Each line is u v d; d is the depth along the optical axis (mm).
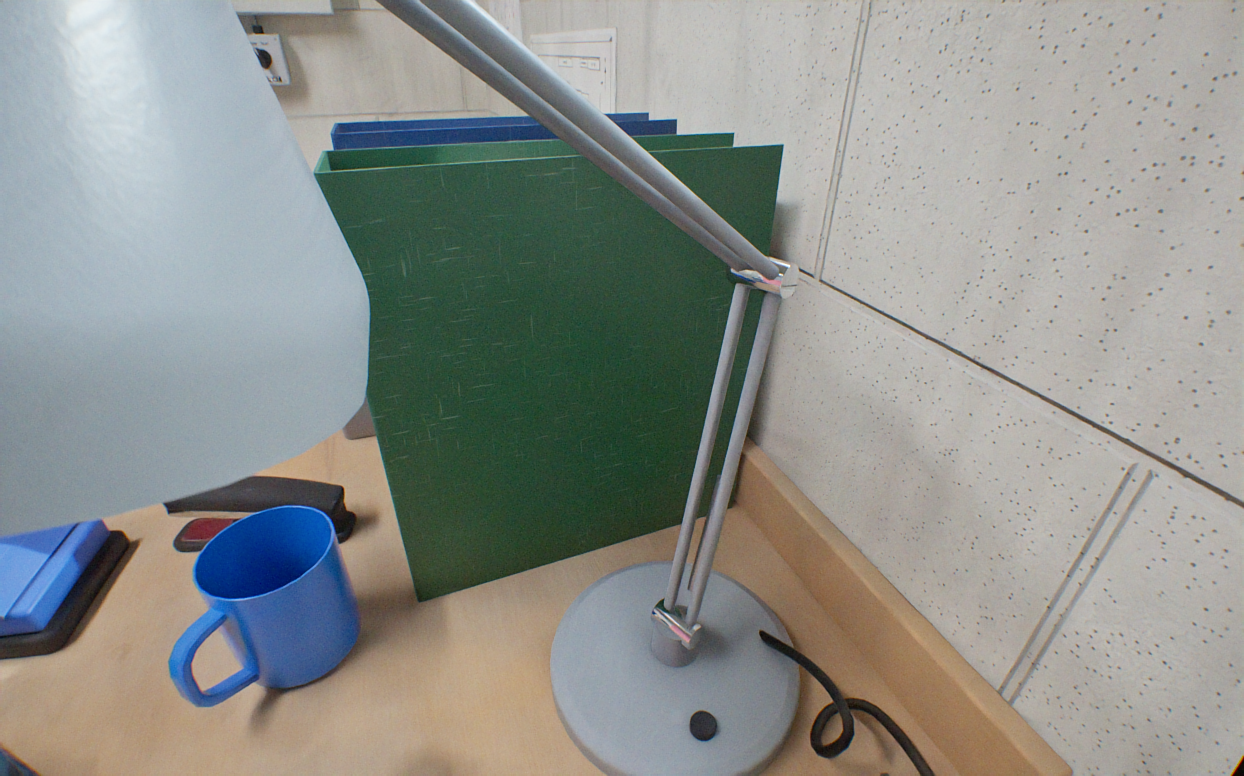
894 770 341
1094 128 236
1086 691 278
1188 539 228
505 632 423
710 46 495
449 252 330
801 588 460
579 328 386
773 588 460
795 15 391
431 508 408
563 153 397
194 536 490
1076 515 270
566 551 482
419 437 378
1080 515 268
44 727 354
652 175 190
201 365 71
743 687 367
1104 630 265
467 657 405
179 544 483
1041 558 290
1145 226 225
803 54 391
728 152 369
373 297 325
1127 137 225
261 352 79
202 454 74
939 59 297
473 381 374
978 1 272
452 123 509
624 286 385
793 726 364
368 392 350
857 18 342
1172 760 242
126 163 67
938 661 339
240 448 79
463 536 431
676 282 399
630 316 398
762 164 382
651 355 420
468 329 356
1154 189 220
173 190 72
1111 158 232
